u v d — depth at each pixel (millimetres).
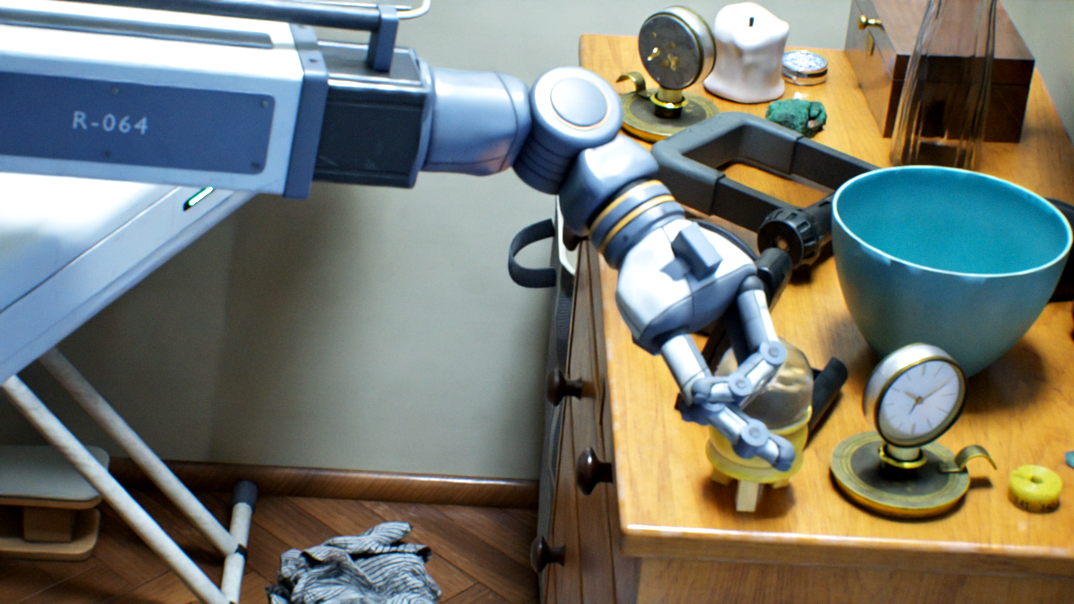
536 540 2465
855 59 2373
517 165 1582
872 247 1935
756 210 2030
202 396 3186
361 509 3232
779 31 2267
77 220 1587
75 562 3083
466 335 3148
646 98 2257
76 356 3153
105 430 2989
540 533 3056
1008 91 2237
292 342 3149
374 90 1498
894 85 2226
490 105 1534
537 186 1582
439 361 3167
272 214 3056
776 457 1489
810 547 1685
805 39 2952
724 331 1814
